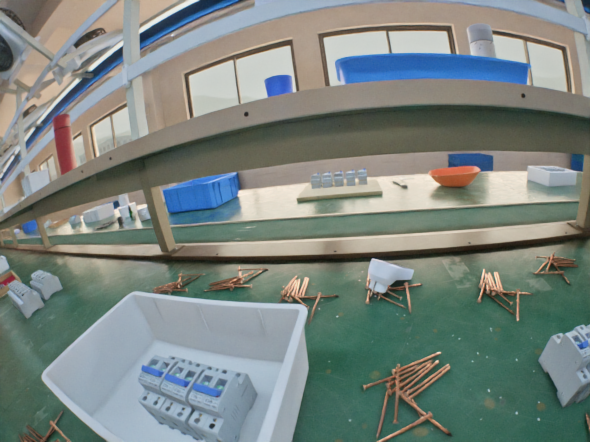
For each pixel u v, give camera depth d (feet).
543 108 0.768
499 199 2.612
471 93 0.848
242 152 1.784
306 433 0.656
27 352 0.819
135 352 0.962
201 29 1.444
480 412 0.572
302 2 1.281
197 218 3.645
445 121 1.438
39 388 0.607
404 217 2.496
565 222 1.613
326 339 1.100
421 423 0.613
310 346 1.069
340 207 3.142
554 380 0.515
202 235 2.817
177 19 3.397
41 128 5.094
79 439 0.458
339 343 1.064
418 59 0.924
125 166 1.773
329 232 2.391
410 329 1.063
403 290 1.364
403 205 2.884
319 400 0.786
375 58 0.954
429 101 0.905
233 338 0.975
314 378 0.891
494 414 0.541
